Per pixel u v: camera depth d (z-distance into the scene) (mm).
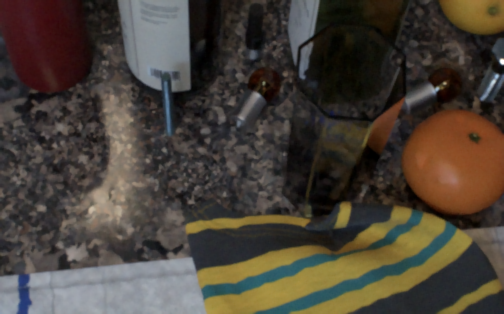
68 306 572
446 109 646
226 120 636
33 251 589
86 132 628
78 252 590
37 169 615
